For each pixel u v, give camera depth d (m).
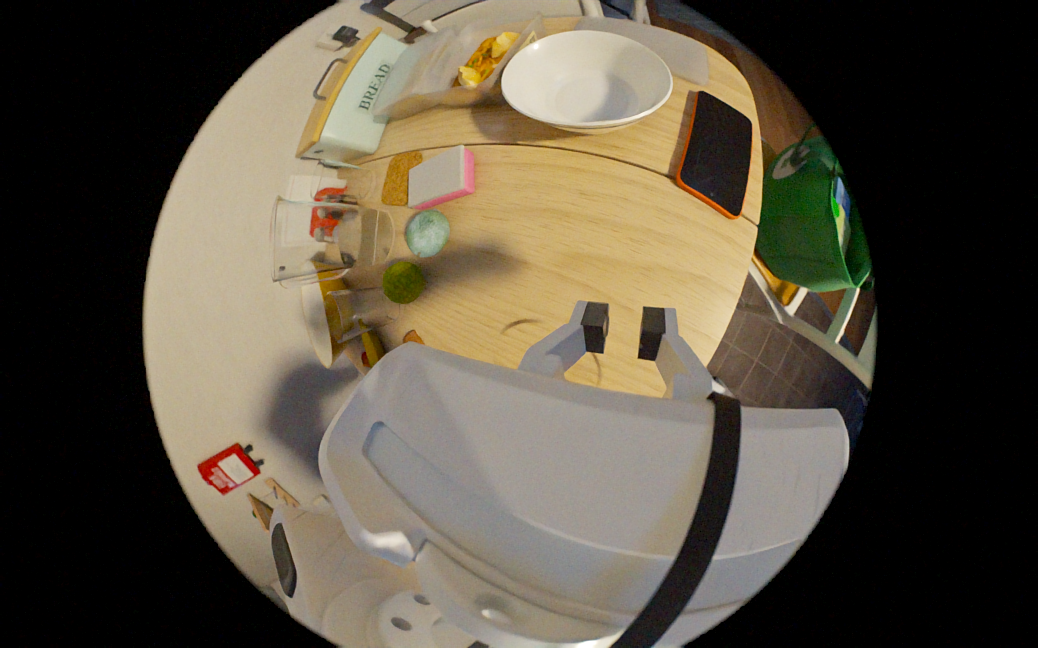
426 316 0.296
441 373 0.075
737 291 0.125
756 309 0.369
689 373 0.050
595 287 0.190
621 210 0.161
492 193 0.209
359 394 0.076
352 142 0.221
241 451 0.221
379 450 0.060
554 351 0.079
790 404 0.432
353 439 0.061
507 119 0.175
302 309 0.441
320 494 0.582
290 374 0.442
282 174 0.230
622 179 0.151
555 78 0.124
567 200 0.179
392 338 0.352
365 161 0.295
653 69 0.063
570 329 0.082
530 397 0.057
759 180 0.078
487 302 0.245
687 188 0.121
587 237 0.181
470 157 0.196
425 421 0.061
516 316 0.233
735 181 0.091
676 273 0.153
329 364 0.383
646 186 0.143
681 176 0.118
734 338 0.620
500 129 0.182
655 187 0.140
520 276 0.220
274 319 0.361
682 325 0.160
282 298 0.370
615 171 0.152
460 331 0.274
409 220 0.270
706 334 0.149
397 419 0.065
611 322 0.191
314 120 0.151
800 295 0.193
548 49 0.090
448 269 0.259
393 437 0.063
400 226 0.281
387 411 0.069
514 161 0.188
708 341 0.149
